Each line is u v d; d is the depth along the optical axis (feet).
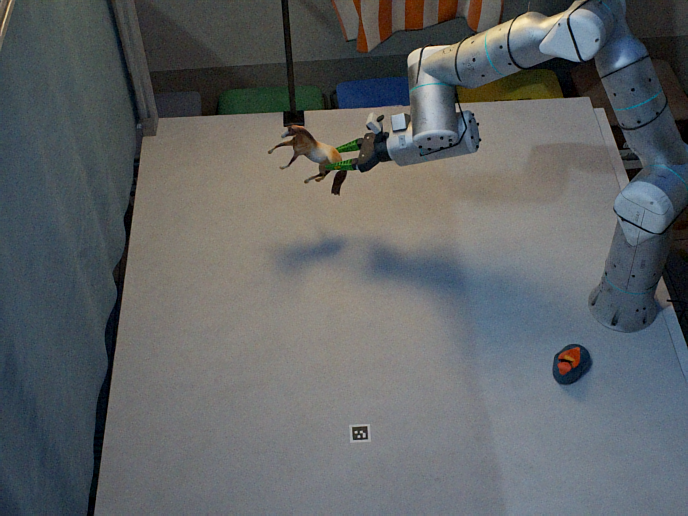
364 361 7.381
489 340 7.485
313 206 8.482
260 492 6.677
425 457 6.827
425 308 7.706
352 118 9.244
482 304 7.720
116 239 7.975
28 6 5.819
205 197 8.586
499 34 6.566
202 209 8.489
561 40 6.251
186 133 9.156
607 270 7.311
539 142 8.961
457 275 7.924
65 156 6.509
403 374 7.295
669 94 11.507
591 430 6.940
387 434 6.957
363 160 7.491
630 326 7.479
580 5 6.211
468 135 7.165
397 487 6.679
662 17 12.061
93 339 7.025
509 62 6.581
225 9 11.475
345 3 9.970
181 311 7.742
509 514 6.528
